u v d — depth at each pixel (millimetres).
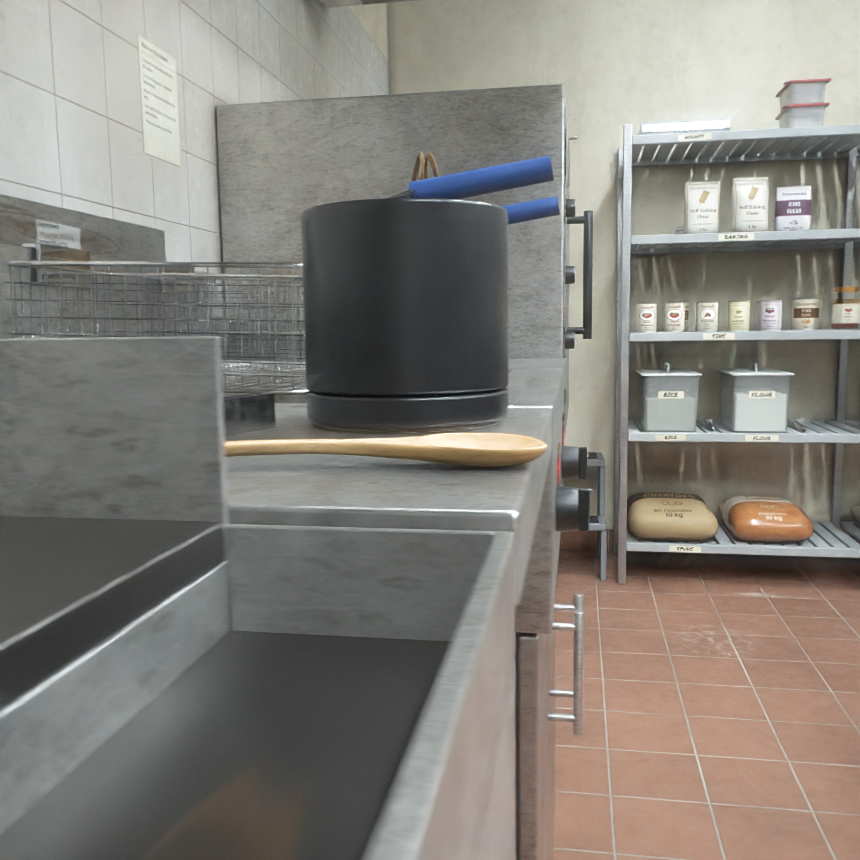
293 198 1877
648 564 3487
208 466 322
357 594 318
